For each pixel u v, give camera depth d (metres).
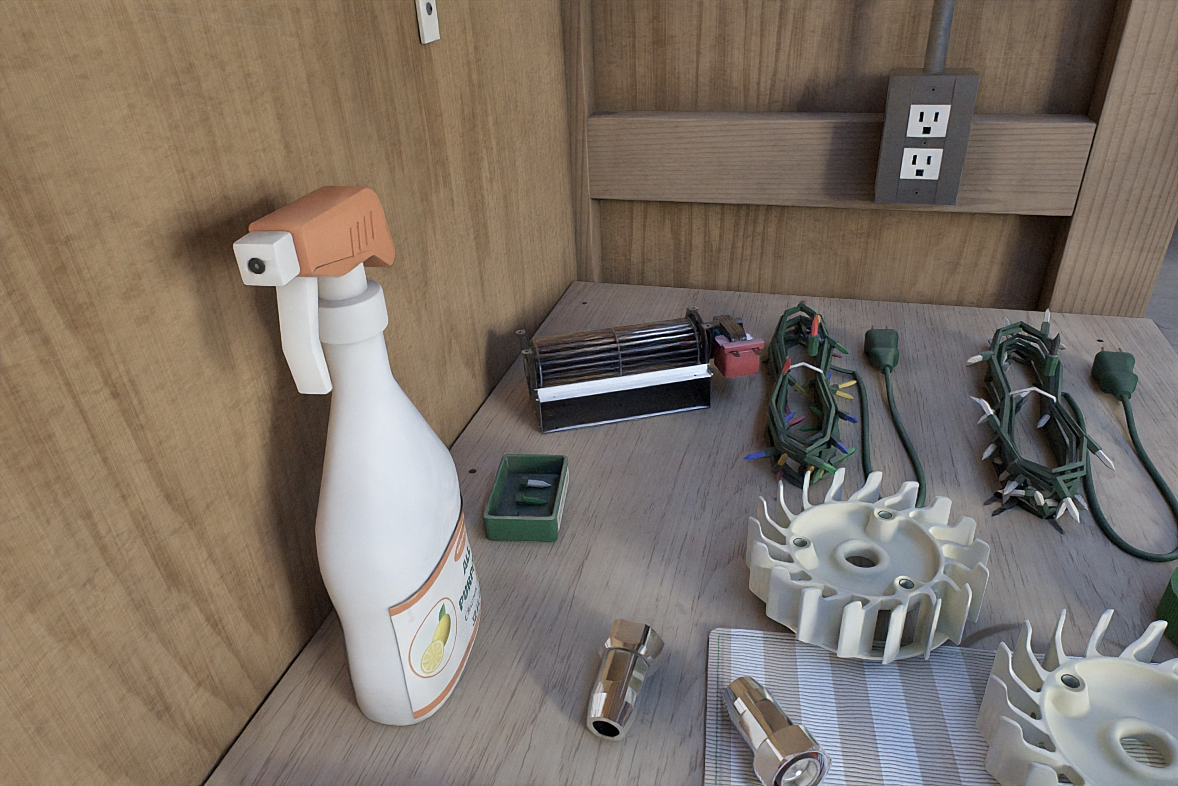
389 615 0.385
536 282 0.820
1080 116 0.761
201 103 0.360
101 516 0.330
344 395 0.363
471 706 0.435
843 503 0.504
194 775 0.400
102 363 0.323
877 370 0.723
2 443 0.286
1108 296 0.808
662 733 0.415
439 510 0.402
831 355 0.695
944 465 0.598
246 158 0.391
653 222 0.944
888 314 0.820
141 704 0.361
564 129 0.858
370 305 0.344
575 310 0.865
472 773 0.401
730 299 0.870
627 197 0.895
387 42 0.504
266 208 0.409
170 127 0.344
